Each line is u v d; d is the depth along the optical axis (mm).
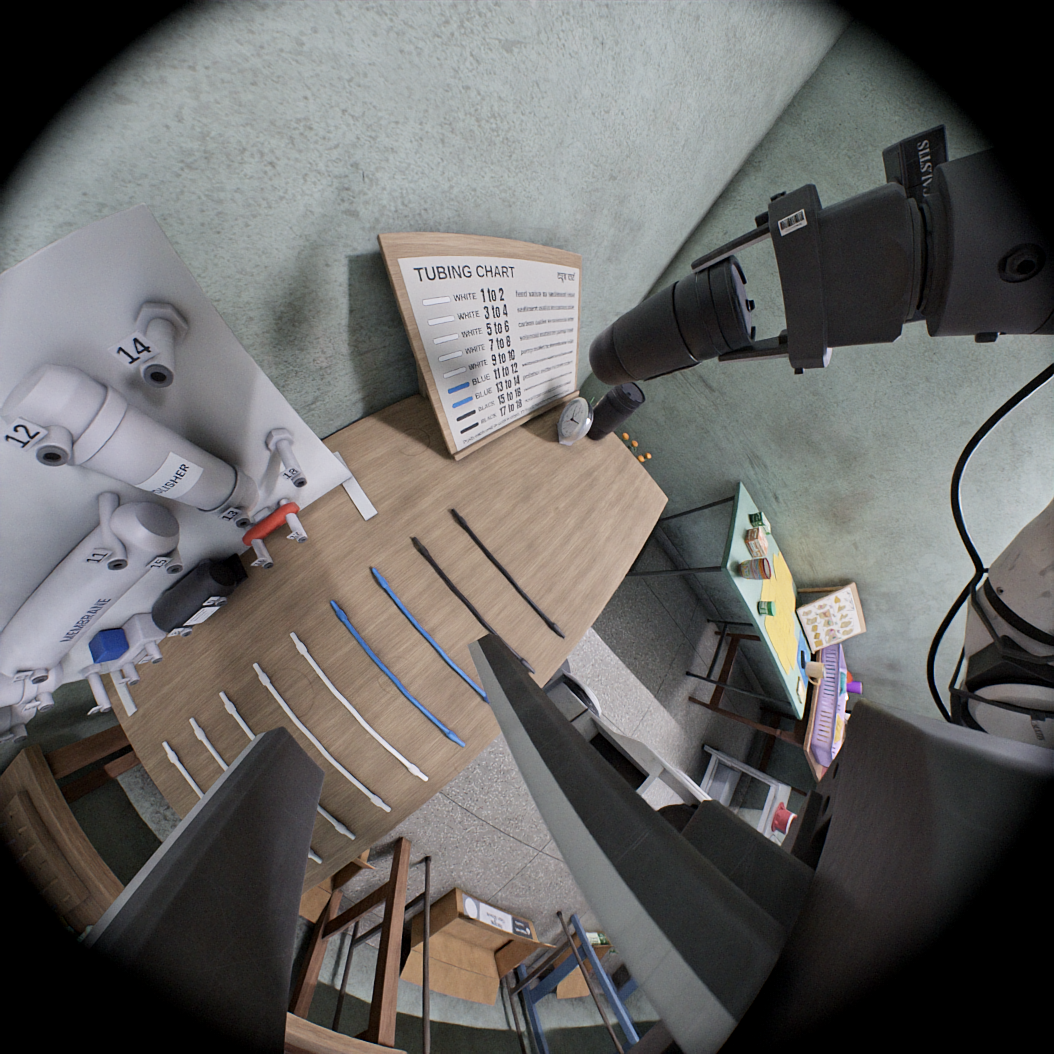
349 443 350
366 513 321
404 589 308
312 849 120
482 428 405
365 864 351
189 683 148
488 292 260
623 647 1175
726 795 754
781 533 799
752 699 1380
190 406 91
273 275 122
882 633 452
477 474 408
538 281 299
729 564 602
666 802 865
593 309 592
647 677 1153
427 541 342
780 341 94
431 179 130
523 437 470
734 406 719
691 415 892
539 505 426
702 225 393
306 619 248
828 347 65
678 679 1212
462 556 352
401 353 336
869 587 489
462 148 110
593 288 492
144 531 77
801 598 816
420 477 372
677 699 1159
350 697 233
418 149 96
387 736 228
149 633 118
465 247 201
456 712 269
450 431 357
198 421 102
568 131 118
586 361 961
